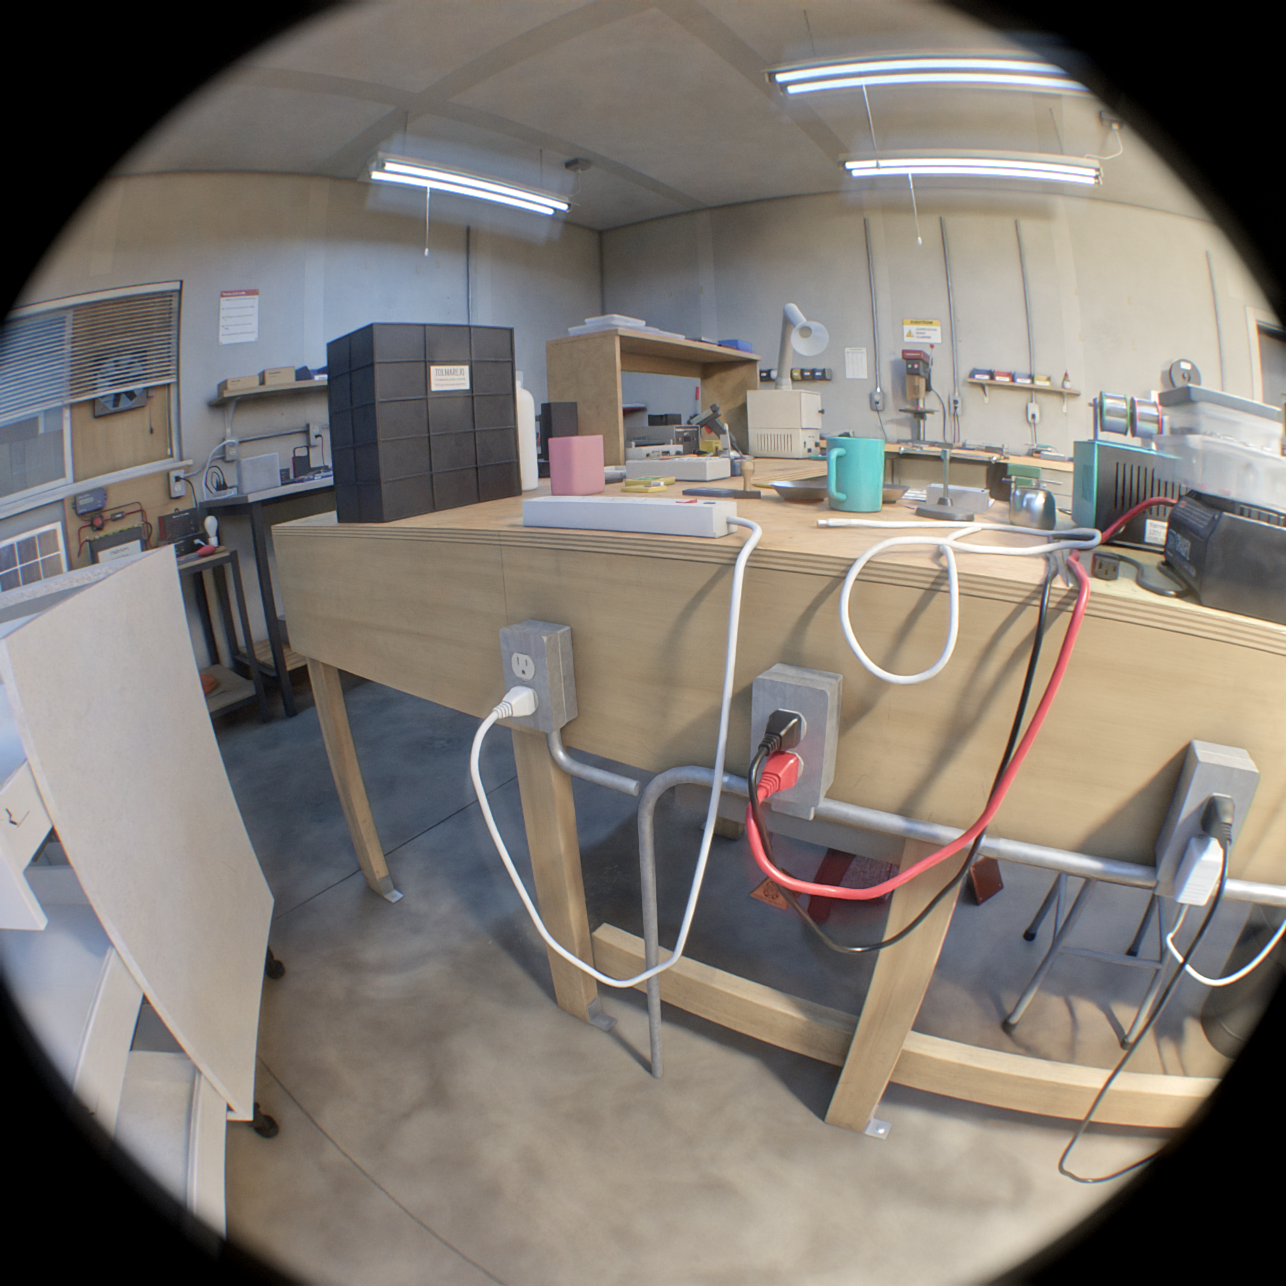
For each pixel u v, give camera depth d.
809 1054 0.812
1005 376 2.984
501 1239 0.597
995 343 3.064
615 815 1.709
